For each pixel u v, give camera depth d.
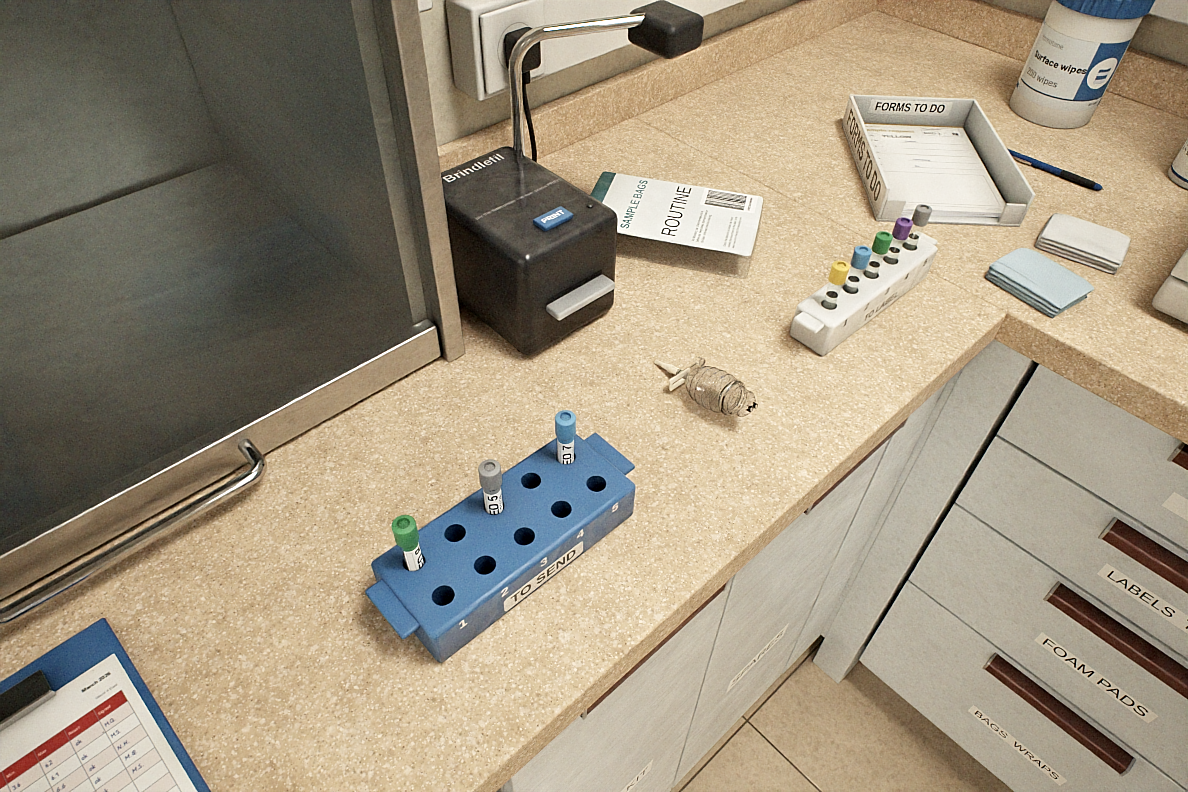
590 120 1.042
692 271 0.860
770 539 0.662
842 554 1.114
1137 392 0.763
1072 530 0.930
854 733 1.408
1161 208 0.963
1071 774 1.134
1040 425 0.893
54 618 0.568
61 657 0.544
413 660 0.551
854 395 0.736
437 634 0.521
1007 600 1.061
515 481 0.607
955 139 1.049
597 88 1.025
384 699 0.532
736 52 1.176
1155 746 0.996
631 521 0.634
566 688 0.539
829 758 1.377
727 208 0.883
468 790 0.494
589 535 0.598
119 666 0.540
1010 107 1.139
